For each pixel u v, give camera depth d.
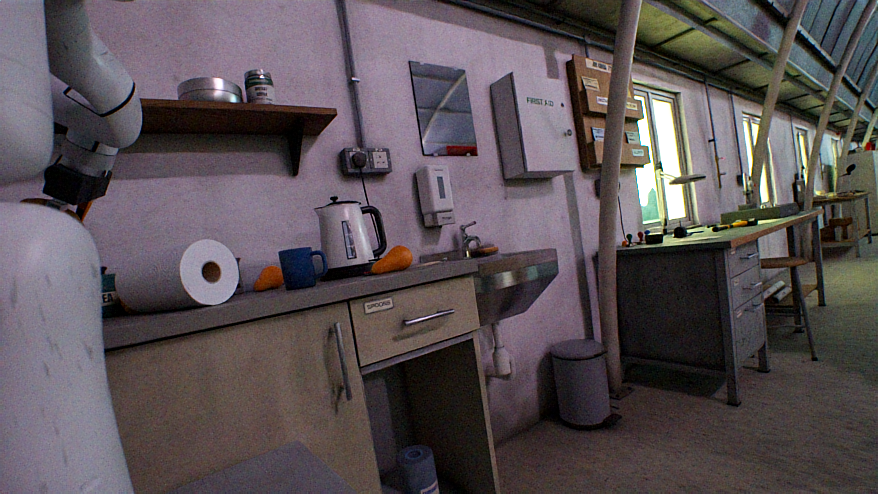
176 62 1.099
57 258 0.197
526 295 1.468
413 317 0.942
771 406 1.628
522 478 1.456
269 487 0.427
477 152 1.737
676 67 2.994
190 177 1.113
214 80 0.988
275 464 0.478
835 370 1.822
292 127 1.211
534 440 1.718
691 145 3.062
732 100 3.619
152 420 0.637
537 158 1.751
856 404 1.495
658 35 2.541
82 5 0.396
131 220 1.026
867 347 1.997
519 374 1.833
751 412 1.615
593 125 2.168
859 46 4.716
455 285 1.018
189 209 1.108
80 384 0.207
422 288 0.961
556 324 1.999
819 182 5.984
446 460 1.299
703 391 1.892
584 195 2.188
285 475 0.449
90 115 0.517
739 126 3.779
